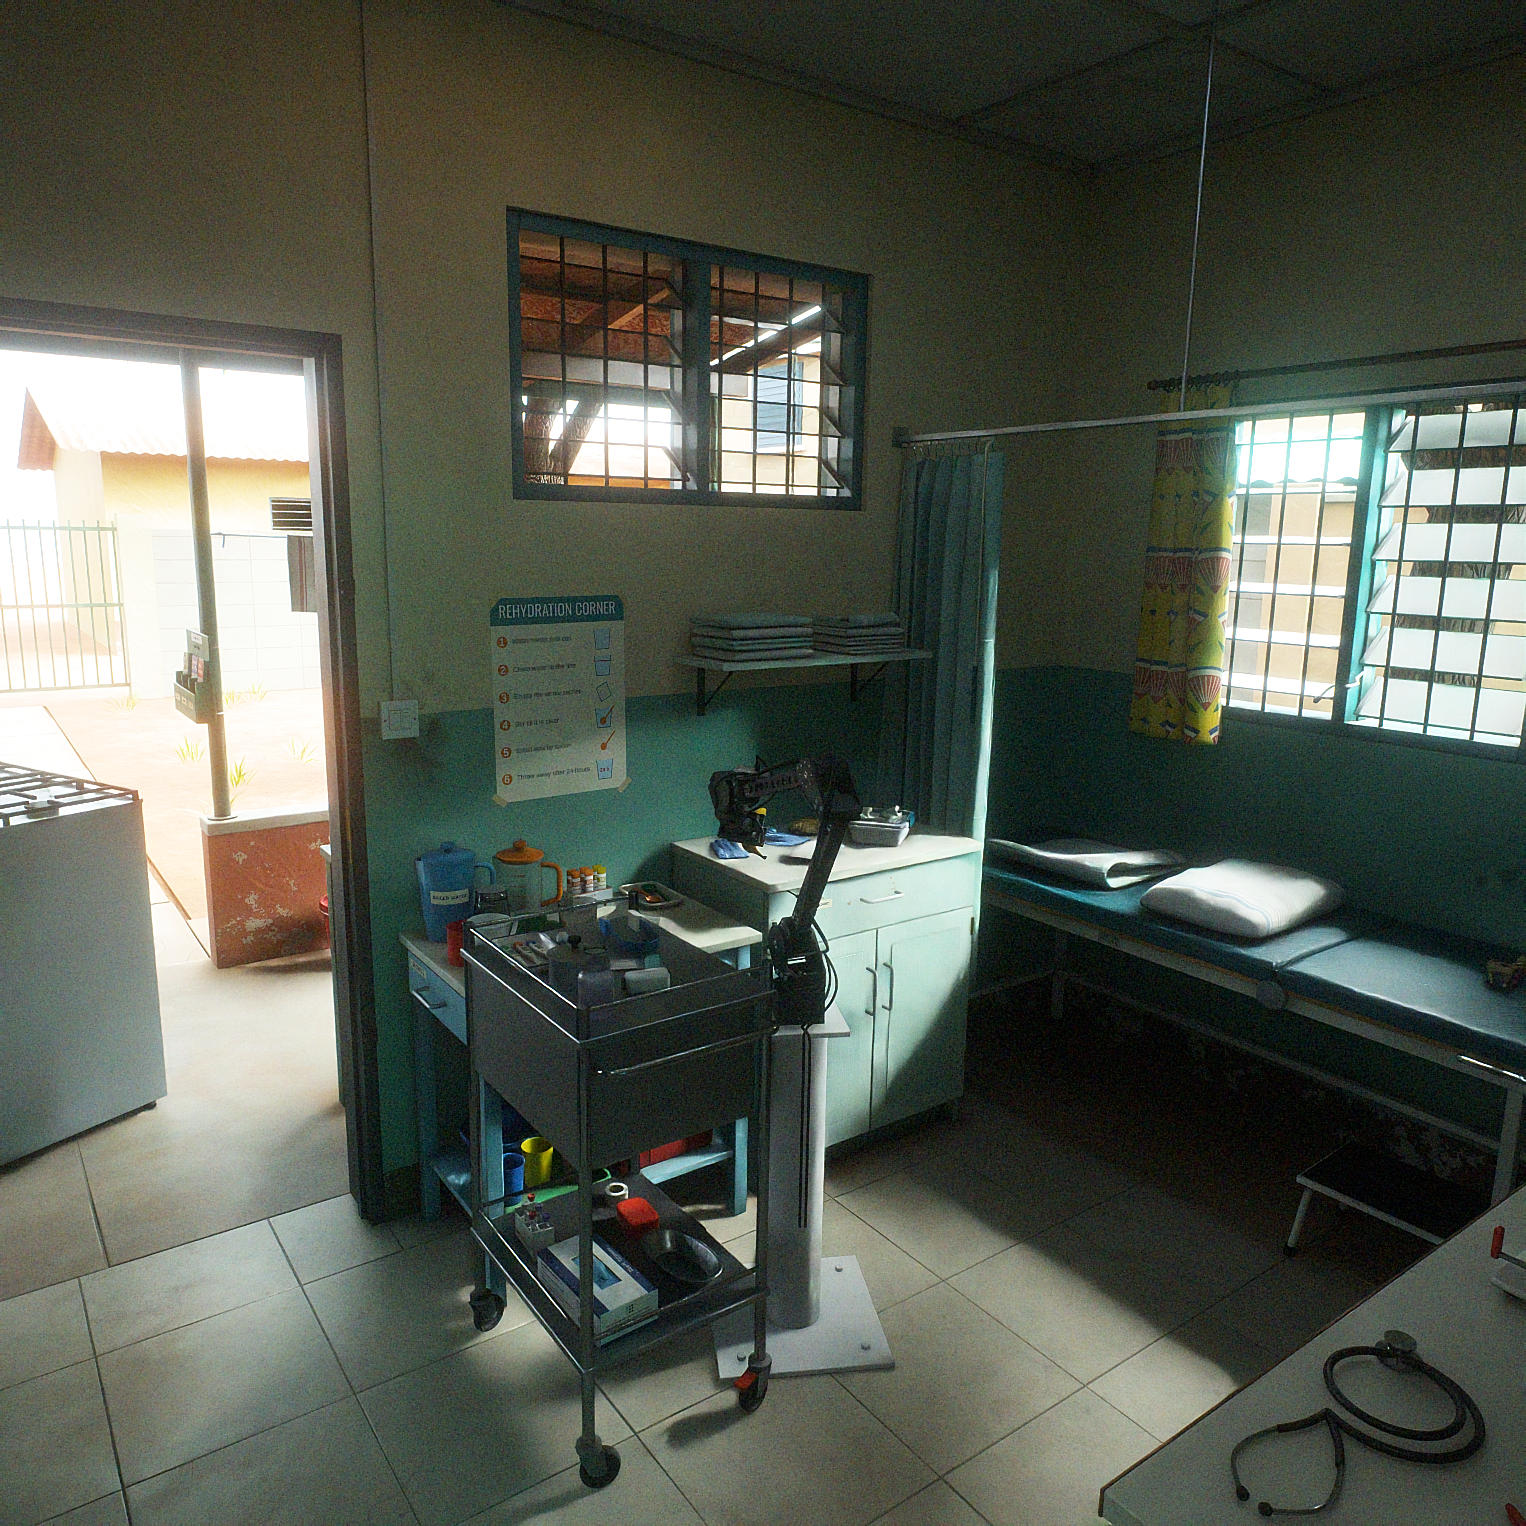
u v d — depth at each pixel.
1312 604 3.247
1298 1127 3.363
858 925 2.985
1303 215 3.133
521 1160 2.621
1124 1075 3.674
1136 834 3.773
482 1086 2.412
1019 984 4.116
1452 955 2.797
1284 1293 2.617
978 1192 3.001
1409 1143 3.143
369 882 2.667
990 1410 2.250
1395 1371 1.240
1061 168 3.568
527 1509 2.005
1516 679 2.861
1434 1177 2.718
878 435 3.333
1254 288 3.266
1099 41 2.751
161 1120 3.297
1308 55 2.811
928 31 2.712
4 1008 2.969
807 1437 2.175
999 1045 3.876
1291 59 2.836
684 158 2.835
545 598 2.807
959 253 3.400
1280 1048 3.429
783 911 2.828
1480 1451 1.132
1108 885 3.259
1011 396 3.620
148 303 2.226
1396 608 3.064
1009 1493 2.055
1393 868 3.107
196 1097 3.434
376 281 2.450
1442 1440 1.145
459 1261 2.683
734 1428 2.195
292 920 4.566
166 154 2.204
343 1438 2.155
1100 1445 2.168
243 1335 2.425
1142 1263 2.717
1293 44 2.750
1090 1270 2.688
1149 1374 2.355
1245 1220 2.896
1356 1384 1.220
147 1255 2.689
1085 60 2.861
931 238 3.329
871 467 3.337
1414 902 3.070
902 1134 3.287
